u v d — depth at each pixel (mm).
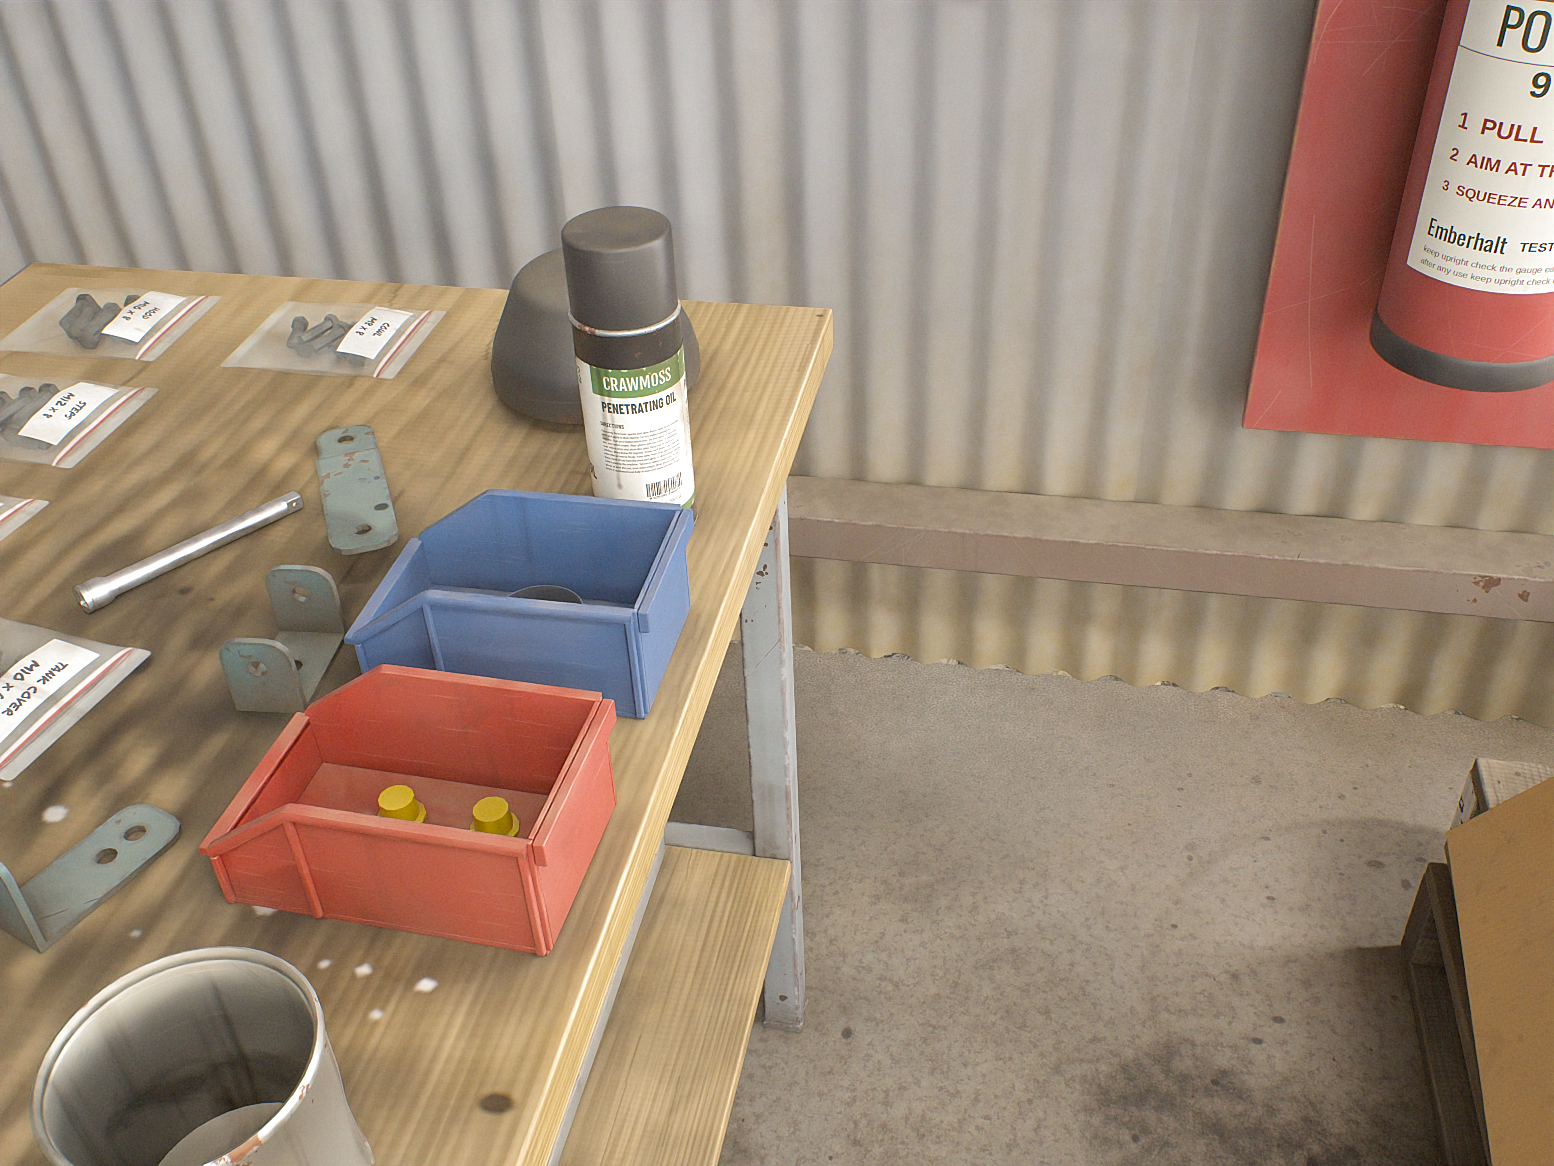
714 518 961
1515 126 1247
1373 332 1457
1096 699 2077
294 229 1913
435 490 998
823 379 1904
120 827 752
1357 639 1991
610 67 1702
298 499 978
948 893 1806
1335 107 1458
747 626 1313
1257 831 1870
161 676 852
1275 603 1966
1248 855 1839
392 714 749
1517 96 1234
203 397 1111
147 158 1905
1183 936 1743
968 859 1849
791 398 1080
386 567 929
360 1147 585
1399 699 2038
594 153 1787
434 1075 634
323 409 1090
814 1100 1585
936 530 1879
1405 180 1487
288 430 1068
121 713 827
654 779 772
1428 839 1850
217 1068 602
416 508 982
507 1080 631
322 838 668
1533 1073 1251
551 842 645
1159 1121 1552
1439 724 2014
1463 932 1416
